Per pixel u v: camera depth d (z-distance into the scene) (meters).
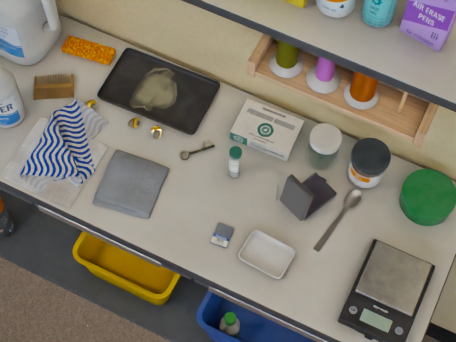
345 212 1.786
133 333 2.574
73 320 2.588
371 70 1.329
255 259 1.727
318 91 1.657
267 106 1.865
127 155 1.827
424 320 1.679
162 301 2.366
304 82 1.671
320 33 1.358
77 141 1.844
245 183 1.812
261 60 1.692
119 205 1.772
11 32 1.828
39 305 2.608
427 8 1.287
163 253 1.732
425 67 1.332
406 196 1.759
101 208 1.776
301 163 1.839
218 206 1.785
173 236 1.751
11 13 1.779
